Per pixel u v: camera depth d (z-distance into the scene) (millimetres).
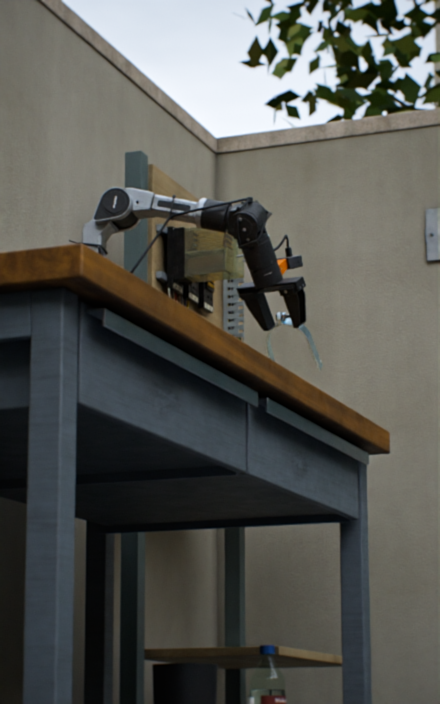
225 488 2964
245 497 3071
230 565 4240
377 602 4354
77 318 2176
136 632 3624
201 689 2856
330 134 4662
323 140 4671
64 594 2078
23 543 3521
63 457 2106
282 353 4587
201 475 2748
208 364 2584
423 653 4285
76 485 2833
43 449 2108
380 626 4339
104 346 2251
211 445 2585
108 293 2180
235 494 3034
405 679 4288
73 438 2136
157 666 2879
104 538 3480
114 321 2223
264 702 3186
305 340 4571
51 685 2040
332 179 4638
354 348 4516
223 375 2583
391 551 4368
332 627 4383
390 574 4357
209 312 4081
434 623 4291
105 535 3481
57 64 3862
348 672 3241
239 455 2695
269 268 3284
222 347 2542
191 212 3267
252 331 4631
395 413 4439
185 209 3288
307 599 4422
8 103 3620
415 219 4529
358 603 3262
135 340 2282
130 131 4224
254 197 4711
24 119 3684
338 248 4591
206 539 4476
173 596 4238
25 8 3733
